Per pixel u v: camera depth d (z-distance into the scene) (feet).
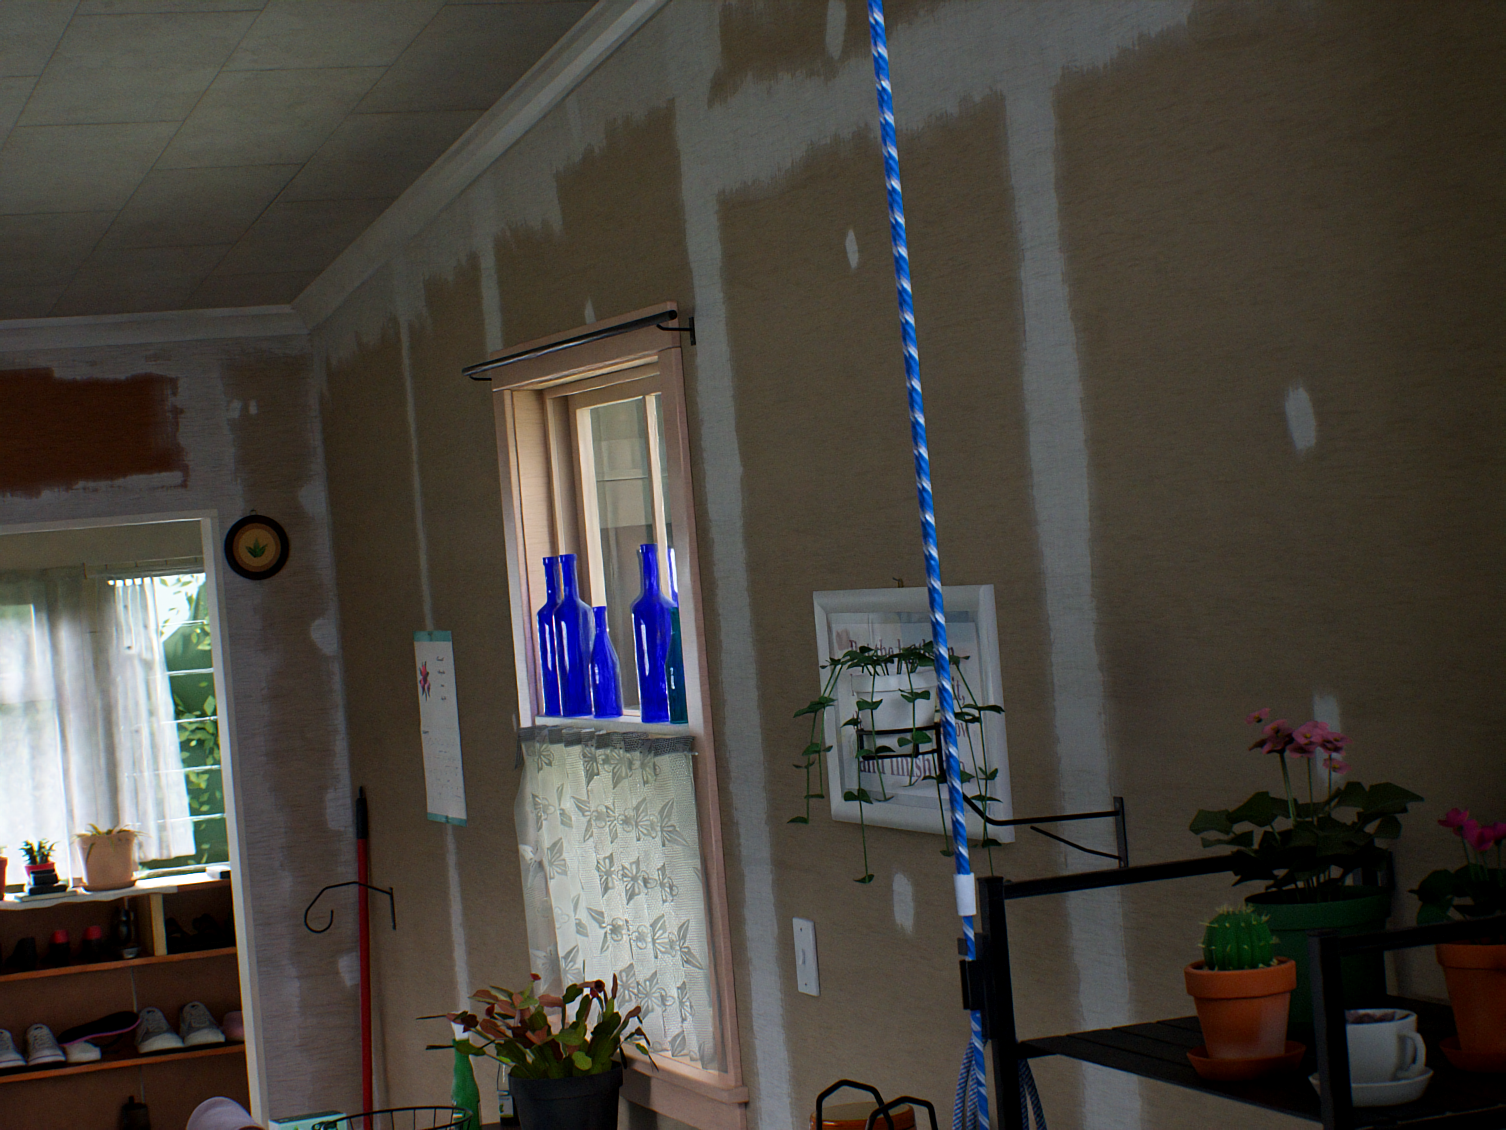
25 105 18.673
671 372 17.793
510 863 21.614
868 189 15.263
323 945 25.470
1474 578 10.870
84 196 21.009
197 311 25.056
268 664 25.370
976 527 14.460
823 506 16.085
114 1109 32.120
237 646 25.291
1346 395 11.520
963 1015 15.014
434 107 19.866
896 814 15.416
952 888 15.014
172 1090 32.317
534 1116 18.995
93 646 32.194
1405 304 11.123
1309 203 11.646
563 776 19.885
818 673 16.322
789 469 16.463
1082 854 13.745
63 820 32.283
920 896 15.363
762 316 16.637
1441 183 10.862
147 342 25.084
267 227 22.554
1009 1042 10.974
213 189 21.256
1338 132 11.429
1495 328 10.641
